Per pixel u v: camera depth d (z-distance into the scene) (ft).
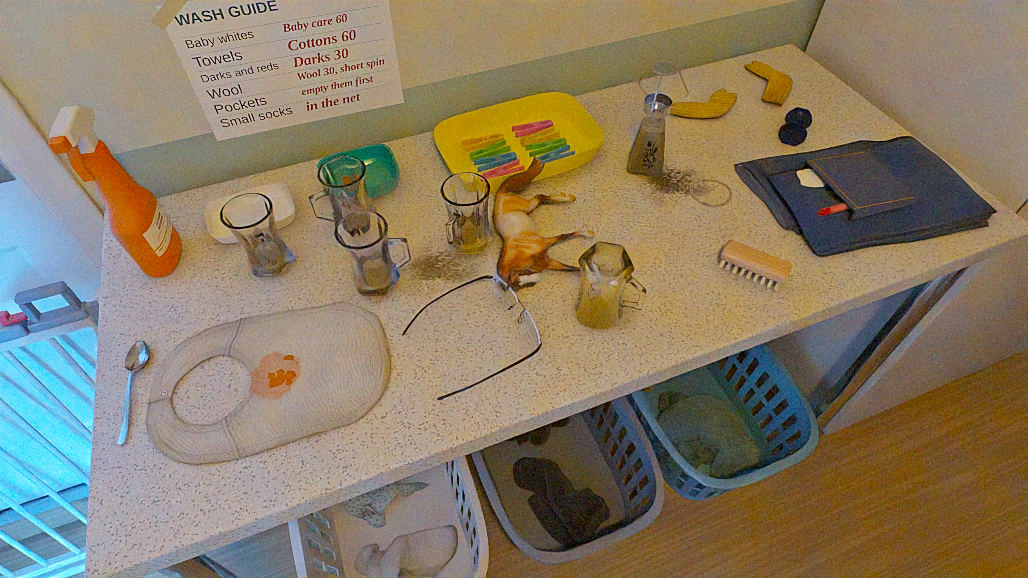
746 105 3.529
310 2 2.707
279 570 4.691
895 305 3.994
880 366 4.285
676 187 3.084
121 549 1.994
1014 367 5.777
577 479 5.105
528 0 3.103
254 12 2.651
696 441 5.057
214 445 2.205
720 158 3.228
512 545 4.792
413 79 3.189
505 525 4.096
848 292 2.646
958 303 3.690
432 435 2.239
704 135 3.354
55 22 2.408
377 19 2.877
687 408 5.186
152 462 2.183
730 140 3.324
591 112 3.499
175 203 3.045
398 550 4.568
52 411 4.384
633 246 2.831
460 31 3.088
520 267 2.590
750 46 3.925
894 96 3.547
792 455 4.391
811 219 2.837
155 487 2.124
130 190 2.477
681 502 4.994
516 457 5.233
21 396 4.154
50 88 2.575
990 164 3.143
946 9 3.120
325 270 2.754
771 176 3.017
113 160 2.393
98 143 2.339
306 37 2.814
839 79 3.693
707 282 2.689
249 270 2.758
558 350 2.470
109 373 2.420
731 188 3.078
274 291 2.679
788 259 2.771
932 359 4.507
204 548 2.065
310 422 2.261
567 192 3.070
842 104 3.526
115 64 2.601
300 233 2.904
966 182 3.090
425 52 3.101
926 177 3.003
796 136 3.314
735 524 4.879
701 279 2.700
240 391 2.363
